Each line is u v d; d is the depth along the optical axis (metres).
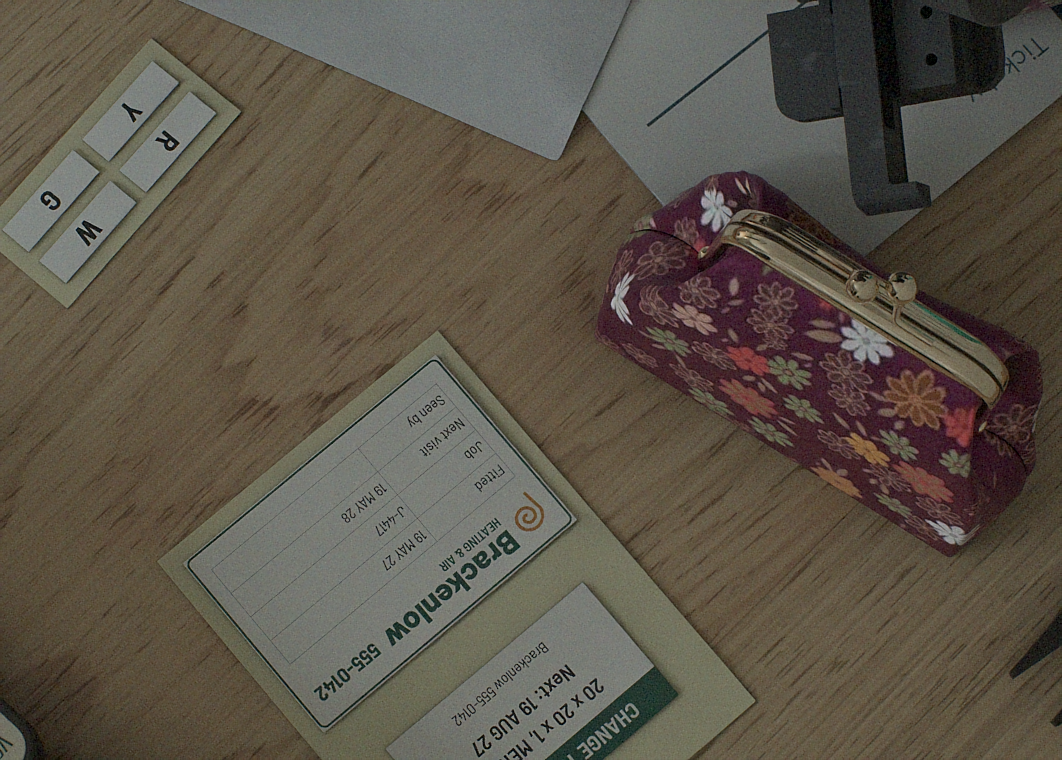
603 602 0.821
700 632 0.821
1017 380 0.783
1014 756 0.817
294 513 0.822
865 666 0.820
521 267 0.840
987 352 0.743
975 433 0.795
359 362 0.833
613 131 0.847
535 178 0.846
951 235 0.847
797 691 0.818
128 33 0.850
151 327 0.833
